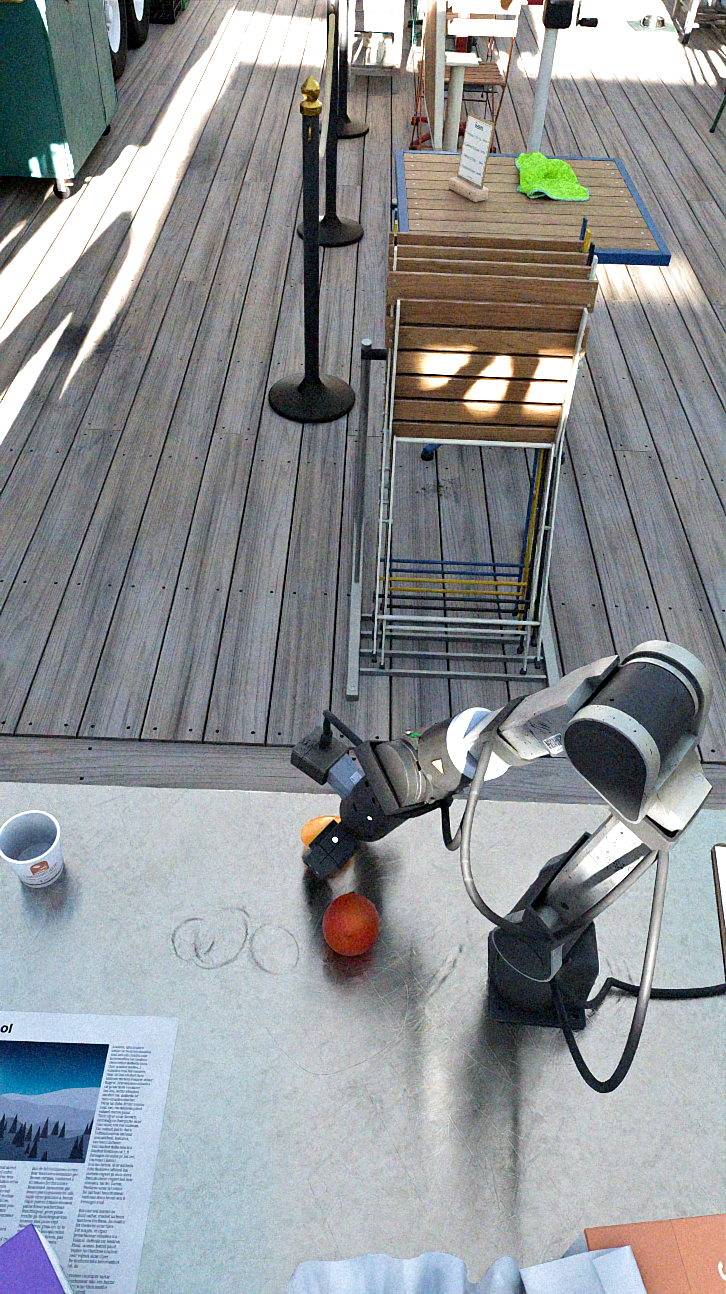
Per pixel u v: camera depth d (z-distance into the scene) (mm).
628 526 2797
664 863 613
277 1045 858
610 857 673
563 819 1041
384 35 5816
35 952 912
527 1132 814
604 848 672
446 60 3750
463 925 948
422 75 4375
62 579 2549
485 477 2946
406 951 926
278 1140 803
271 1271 736
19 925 931
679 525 2810
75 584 2536
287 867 987
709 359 3523
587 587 2600
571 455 3050
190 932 932
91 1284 726
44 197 4380
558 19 3181
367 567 2627
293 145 4987
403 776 784
